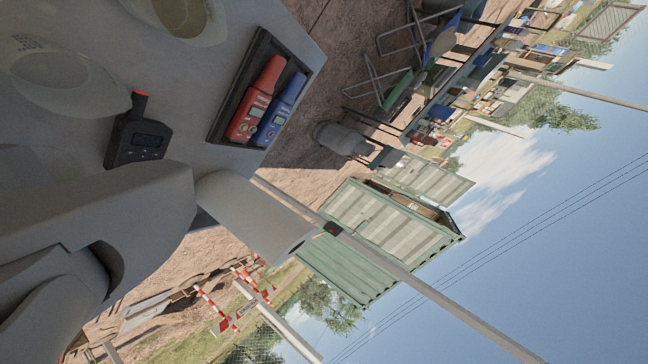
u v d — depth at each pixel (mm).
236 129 312
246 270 3813
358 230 4074
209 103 283
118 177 96
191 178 142
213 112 297
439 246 3521
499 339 544
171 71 226
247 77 277
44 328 63
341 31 1295
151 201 101
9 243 60
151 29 192
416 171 5861
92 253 96
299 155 2105
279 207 355
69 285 75
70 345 1205
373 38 1561
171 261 1894
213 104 288
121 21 176
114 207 84
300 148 2015
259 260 3171
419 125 1878
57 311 68
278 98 340
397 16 1564
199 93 264
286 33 286
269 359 26651
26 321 59
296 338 3397
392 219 3858
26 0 140
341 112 2055
